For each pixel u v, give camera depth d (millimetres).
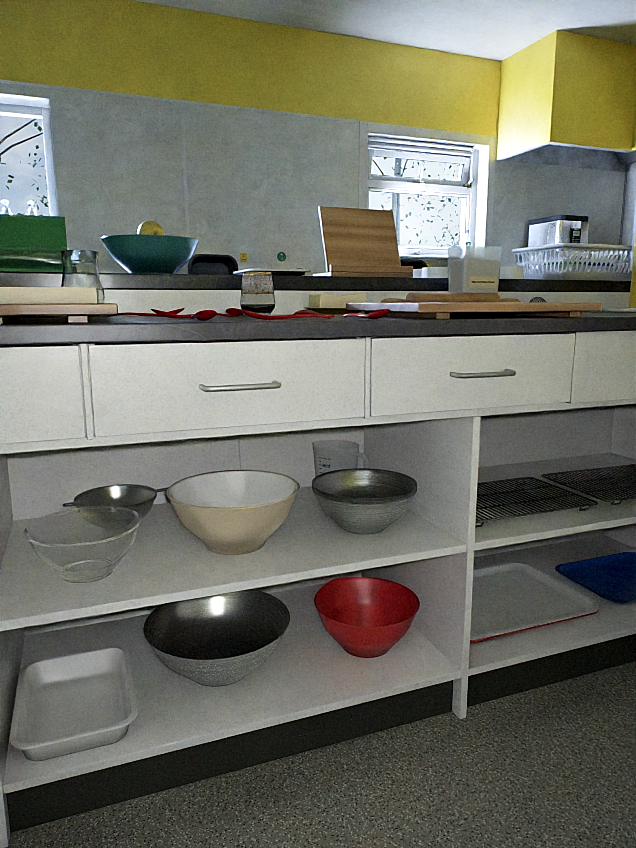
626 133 4468
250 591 1525
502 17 3941
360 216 1840
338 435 1768
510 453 2002
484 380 1251
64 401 971
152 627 1390
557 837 1102
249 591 1526
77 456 1521
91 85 3711
